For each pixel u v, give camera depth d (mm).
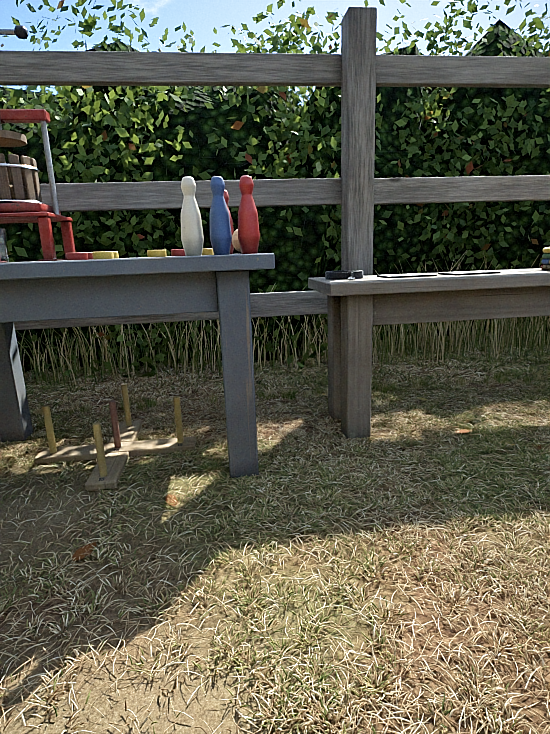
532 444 1234
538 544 832
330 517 933
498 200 1694
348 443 1286
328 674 585
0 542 905
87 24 2025
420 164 2411
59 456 1232
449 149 2469
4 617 703
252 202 976
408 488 1023
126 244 2128
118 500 1020
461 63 1562
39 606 725
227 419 1075
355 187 1531
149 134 2152
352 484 1059
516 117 2428
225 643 643
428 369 2013
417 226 2498
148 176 1939
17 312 980
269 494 1048
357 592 740
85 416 1580
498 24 2400
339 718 528
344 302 1244
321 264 2280
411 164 2394
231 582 765
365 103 1471
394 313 1263
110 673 611
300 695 560
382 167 2344
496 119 2409
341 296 1270
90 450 1262
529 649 624
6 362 1327
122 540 897
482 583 749
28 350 2165
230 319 1018
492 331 2219
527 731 519
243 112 2148
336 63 1514
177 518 966
